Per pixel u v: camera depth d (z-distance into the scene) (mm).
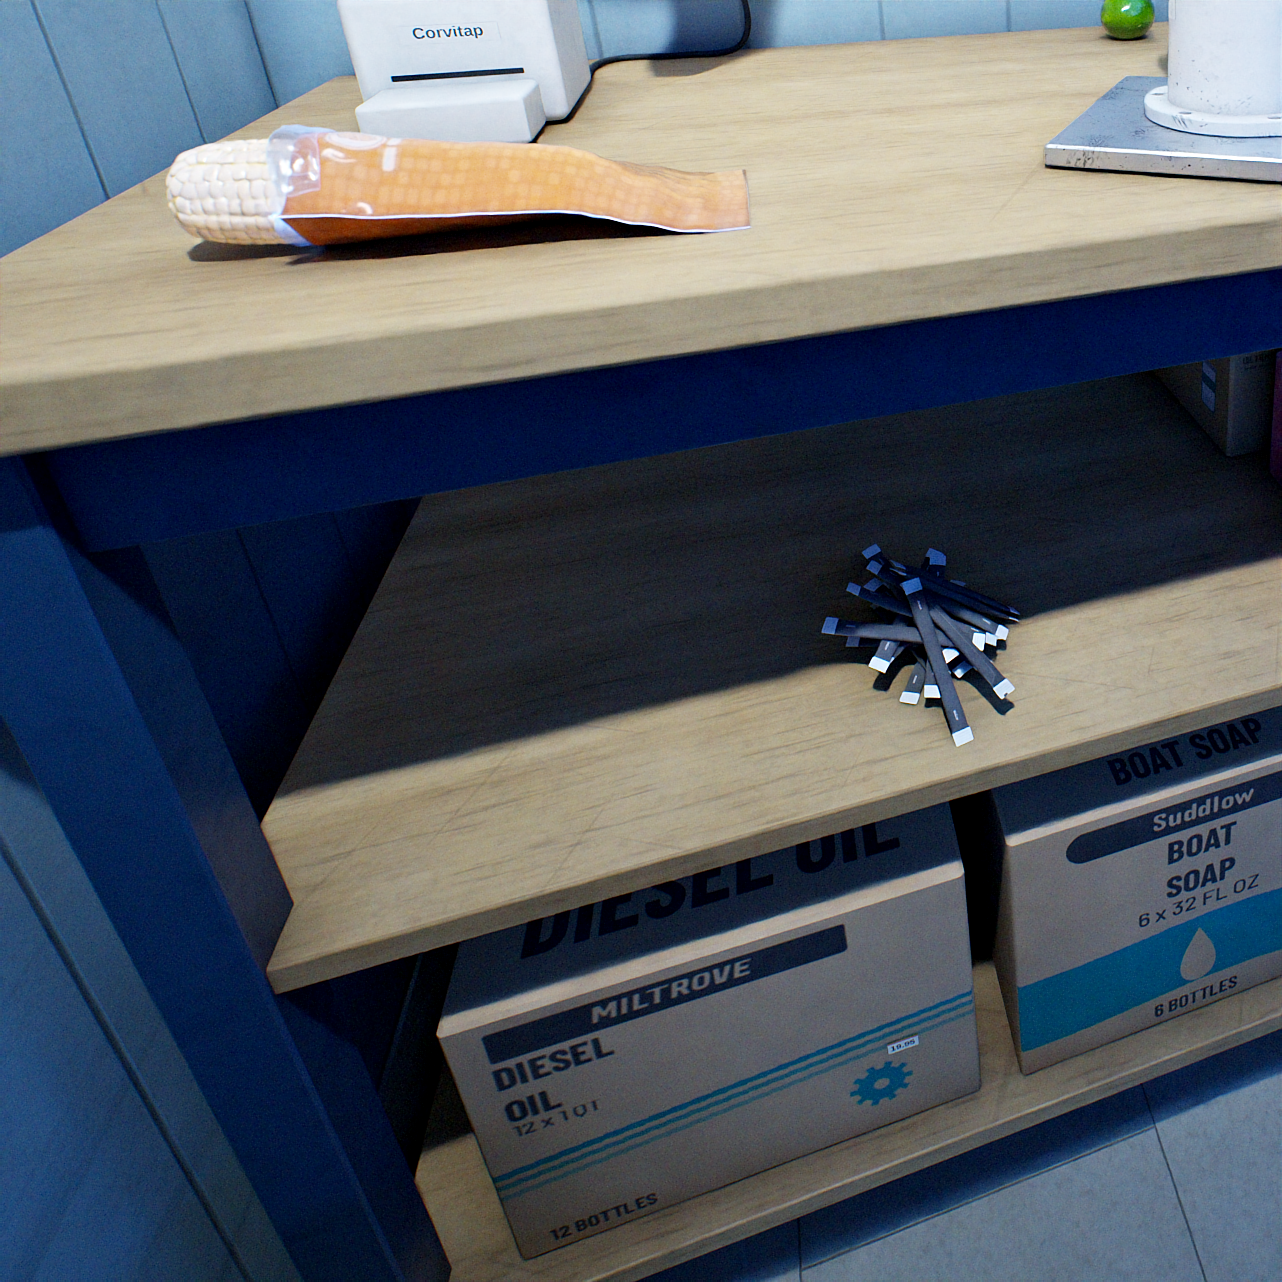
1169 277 519
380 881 564
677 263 470
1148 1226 823
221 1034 518
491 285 448
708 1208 711
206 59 792
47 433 384
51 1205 512
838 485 915
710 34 988
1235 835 768
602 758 640
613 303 435
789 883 683
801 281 458
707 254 480
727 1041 673
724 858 588
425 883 563
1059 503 885
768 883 683
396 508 1035
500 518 875
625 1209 697
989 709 673
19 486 405
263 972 518
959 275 481
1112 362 561
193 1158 619
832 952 676
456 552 833
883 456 958
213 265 475
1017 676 699
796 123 715
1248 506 878
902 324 513
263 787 741
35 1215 502
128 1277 556
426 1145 748
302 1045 543
